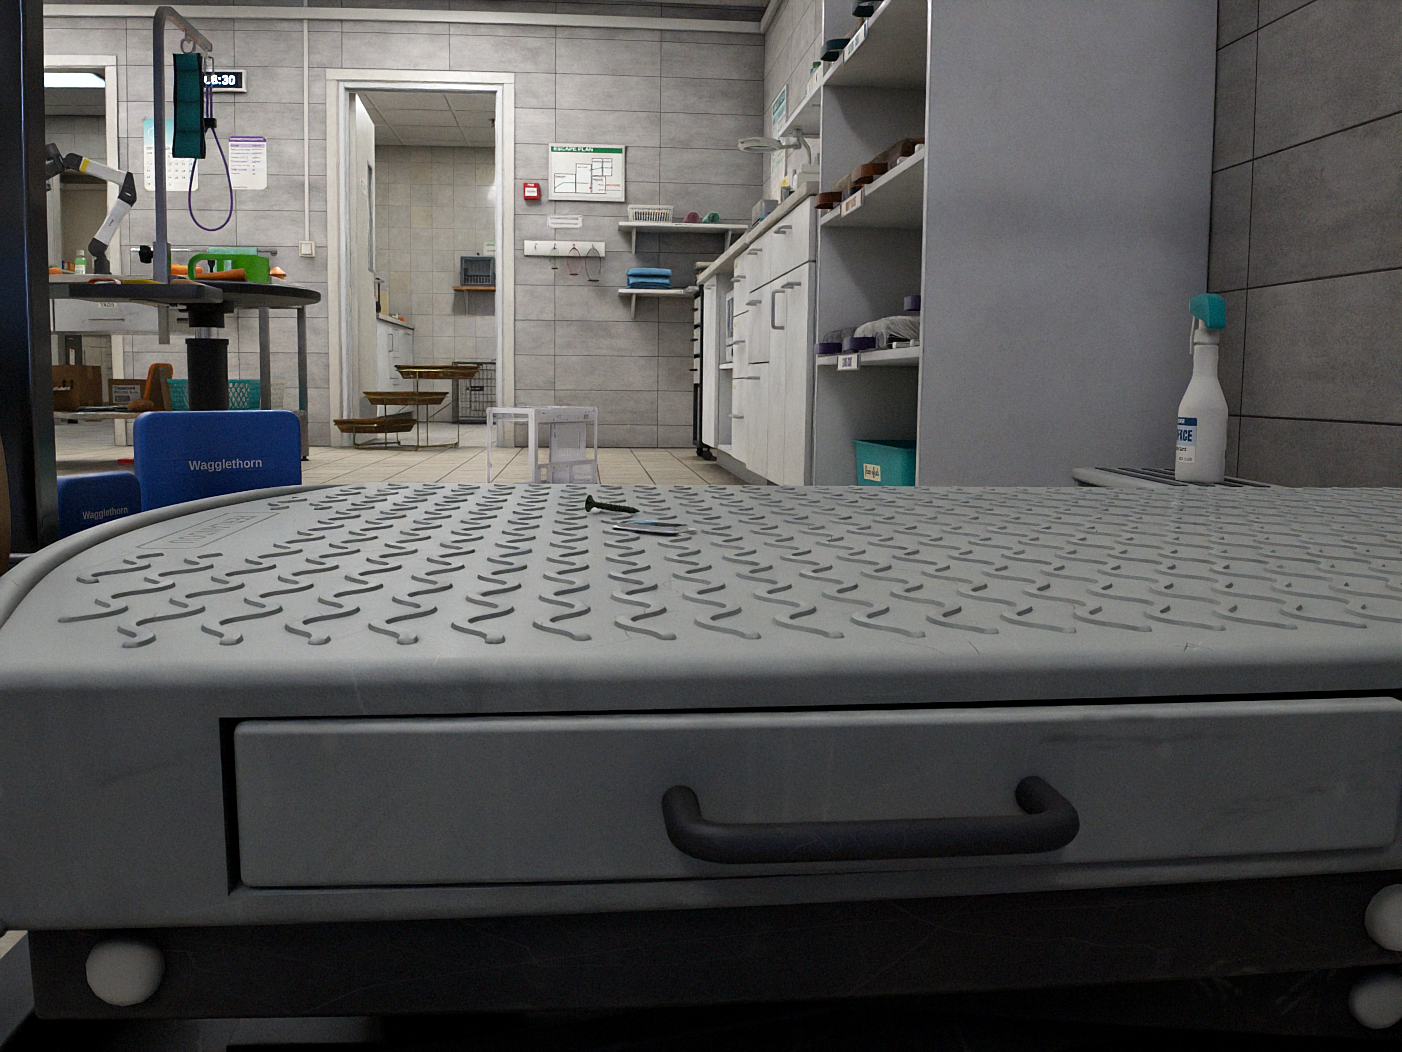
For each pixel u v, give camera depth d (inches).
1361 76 59.21
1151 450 75.80
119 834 11.86
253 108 251.87
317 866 12.11
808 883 12.93
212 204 253.37
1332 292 62.12
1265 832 13.17
